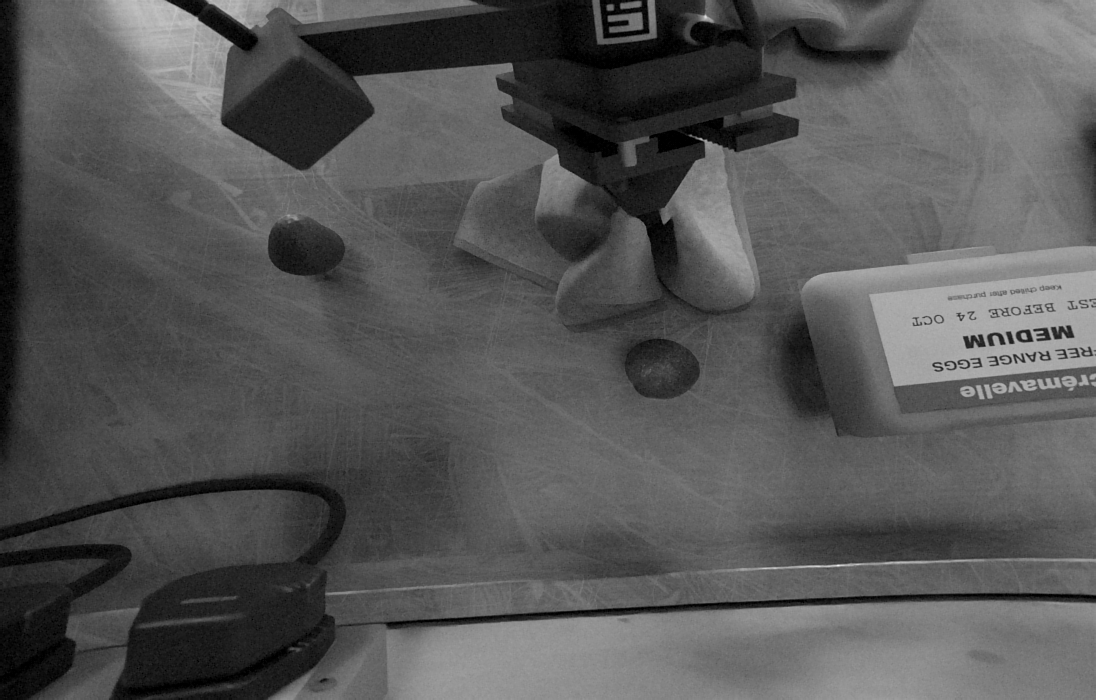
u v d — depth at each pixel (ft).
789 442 1.326
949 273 1.148
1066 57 1.448
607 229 1.168
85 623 1.132
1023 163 1.412
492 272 1.384
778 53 1.455
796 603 1.147
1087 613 1.098
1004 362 1.121
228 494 1.319
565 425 1.334
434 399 1.344
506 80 1.002
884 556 1.165
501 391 1.345
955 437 1.326
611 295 1.230
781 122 0.852
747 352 1.354
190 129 1.437
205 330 1.369
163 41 1.469
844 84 1.443
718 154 1.397
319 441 1.333
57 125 1.440
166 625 0.633
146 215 1.408
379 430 1.335
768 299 1.371
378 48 0.778
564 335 1.362
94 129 1.438
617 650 1.006
